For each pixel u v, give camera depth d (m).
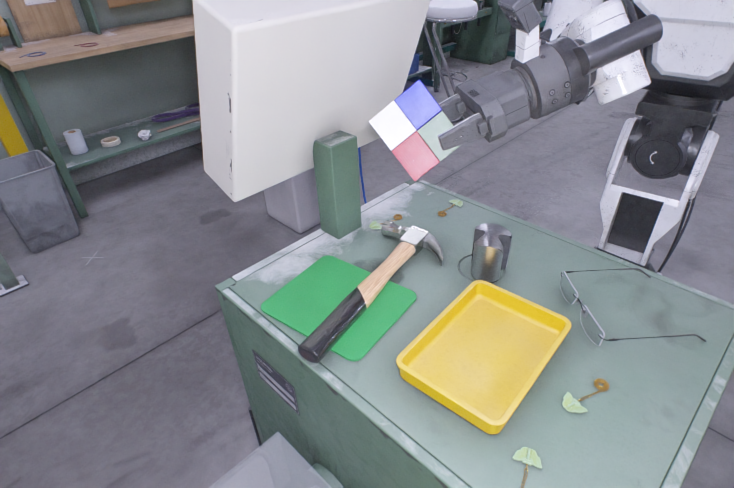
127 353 1.860
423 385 0.564
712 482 1.382
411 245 0.788
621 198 1.070
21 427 1.604
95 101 2.936
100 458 1.503
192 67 3.286
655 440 0.517
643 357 0.610
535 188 2.825
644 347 0.624
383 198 0.968
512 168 3.045
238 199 0.728
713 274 2.137
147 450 1.520
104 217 2.706
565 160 3.115
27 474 1.467
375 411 0.557
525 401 0.562
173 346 1.883
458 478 0.490
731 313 0.669
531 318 0.663
